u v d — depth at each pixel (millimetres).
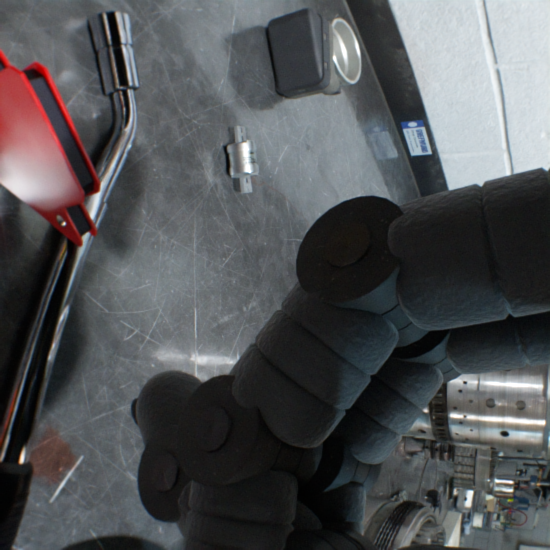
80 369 257
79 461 250
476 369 96
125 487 284
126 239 293
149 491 91
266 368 72
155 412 102
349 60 533
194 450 72
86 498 252
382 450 97
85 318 262
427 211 70
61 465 237
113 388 282
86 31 241
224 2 367
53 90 159
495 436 534
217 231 387
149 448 97
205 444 71
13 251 212
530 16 573
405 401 96
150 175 311
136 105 270
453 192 72
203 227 370
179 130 335
